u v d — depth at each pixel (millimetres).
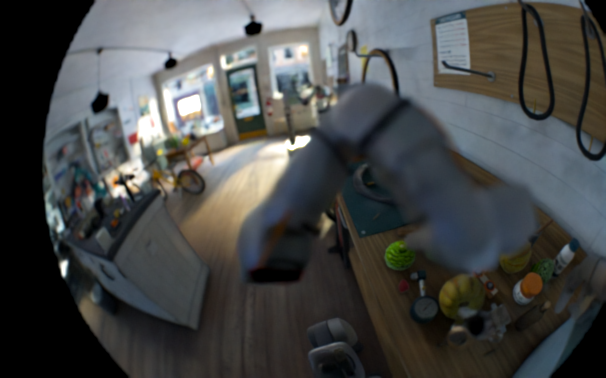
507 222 87
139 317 477
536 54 243
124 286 363
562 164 259
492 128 550
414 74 981
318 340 341
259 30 2562
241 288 1100
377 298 321
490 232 90
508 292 229
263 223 173
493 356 115
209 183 2699
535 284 174
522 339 106
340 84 2099
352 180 751
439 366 151
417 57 898
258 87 4352
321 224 1756
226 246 1491
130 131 2413
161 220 816
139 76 2422
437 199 108
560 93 209
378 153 139
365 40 1519
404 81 1110
